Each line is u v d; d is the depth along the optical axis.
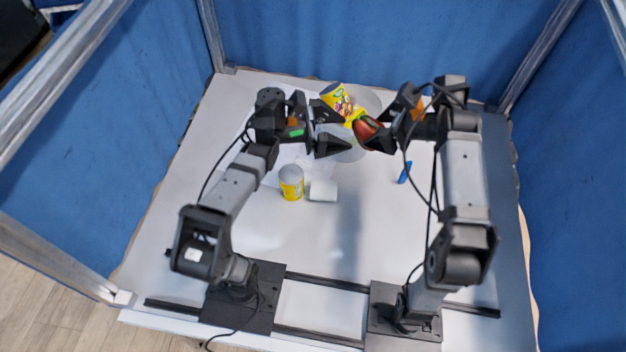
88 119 0.802
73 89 0.745
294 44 1.316
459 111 0.655
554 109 1.064
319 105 0.838
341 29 1.238
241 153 0.733
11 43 2.496
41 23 2.758
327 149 0.847
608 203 0.772
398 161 1.229
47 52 0.660
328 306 0.970
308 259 1.038
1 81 2.554
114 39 0.850
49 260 0.697
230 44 1.375
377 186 1.174
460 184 0.599
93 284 0.854
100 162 0.871
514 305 0.983
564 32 1.080
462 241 0.565
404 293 0.850
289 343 0.922
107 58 0.830
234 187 0.659
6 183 0.643
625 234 0.717
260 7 1.218
